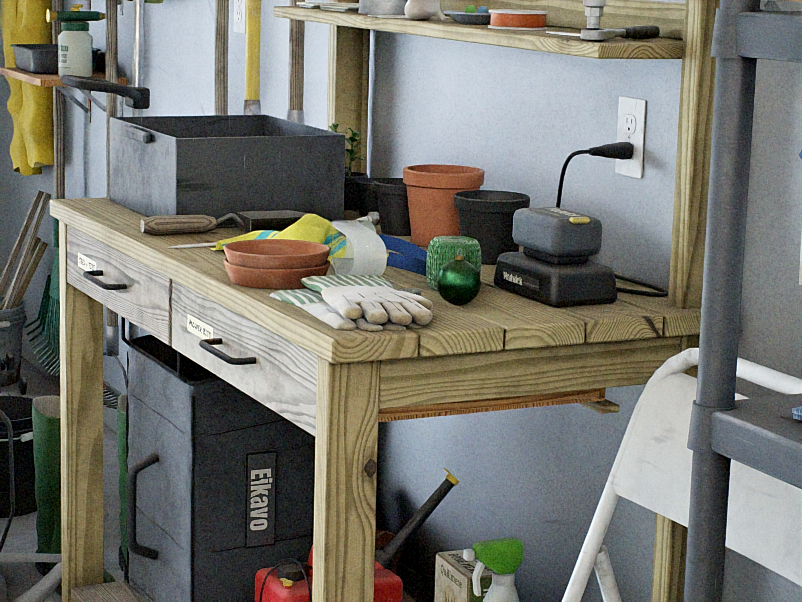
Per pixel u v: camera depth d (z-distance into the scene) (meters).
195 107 4.391
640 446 2.295
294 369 2.376
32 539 4.199
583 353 2.429
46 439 3.890
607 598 2.344
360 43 3.468
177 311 2.774
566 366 2.421
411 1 2.914
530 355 2.394
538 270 2.496
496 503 3.163
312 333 2.286
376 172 3.514
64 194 5.272
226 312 2.587
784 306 2.422
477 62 3.131
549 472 2.995
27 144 5.427
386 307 2.328
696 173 2.455
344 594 2.338
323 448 2.299
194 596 3.119
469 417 3.233
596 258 2.829
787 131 2.395
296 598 2.972
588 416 2.877
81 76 4.340
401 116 3.404
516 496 3.098
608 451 2.830
